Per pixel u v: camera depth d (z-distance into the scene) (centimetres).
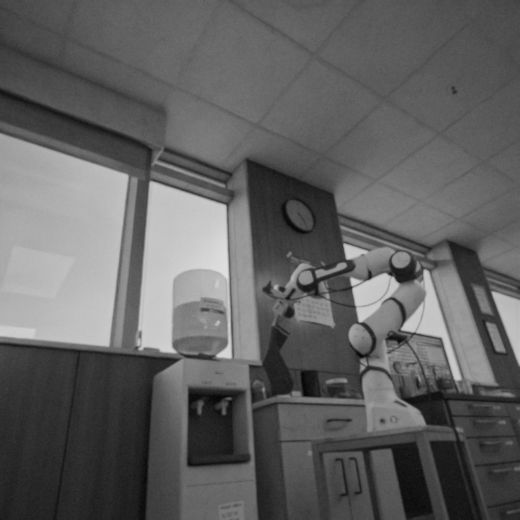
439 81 250.5
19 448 147.4
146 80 234.6
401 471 232.2
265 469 164.8
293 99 254.3
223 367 164.2
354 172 321.4
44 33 206.2
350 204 360.6
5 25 201.2
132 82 235.0
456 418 218.5
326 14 208.4
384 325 150.2
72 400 165.0
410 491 225.1
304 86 246.3
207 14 203.8
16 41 208.7
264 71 235.1
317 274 168.1
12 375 156.1
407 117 274.6
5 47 208.9
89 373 172.2
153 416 168.2
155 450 158.9
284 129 276.0
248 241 265.8
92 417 165.5
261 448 169.9
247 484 148.4
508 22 219.7
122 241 238.2
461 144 302.3
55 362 166.6
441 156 312.5
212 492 140.1
